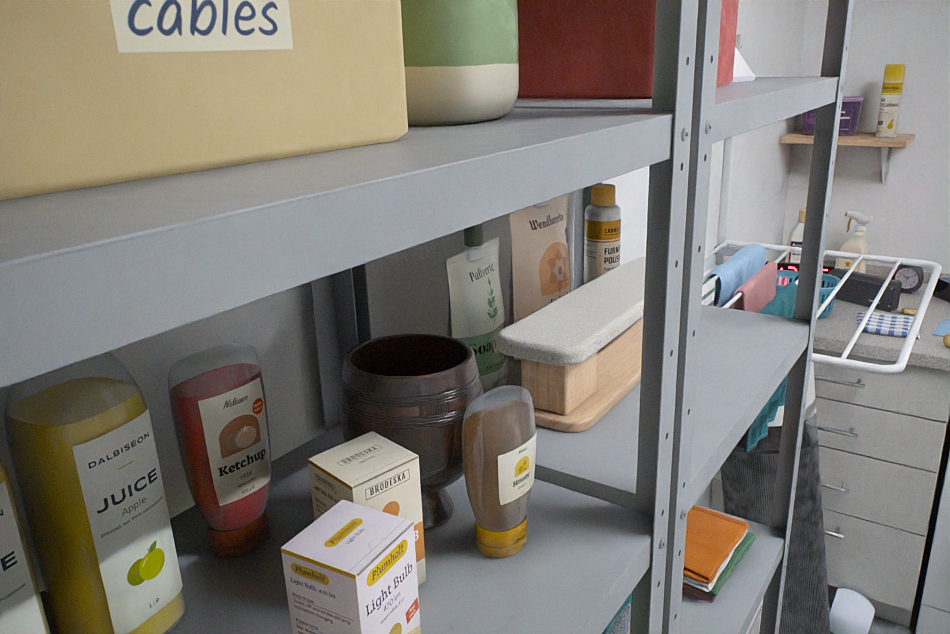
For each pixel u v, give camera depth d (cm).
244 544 66.3
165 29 31.6
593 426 87.3
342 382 65.6
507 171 38.3
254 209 25.6
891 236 256.6
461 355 70.0
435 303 105.8
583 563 64.1
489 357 93.4
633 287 100.9
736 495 192.5
